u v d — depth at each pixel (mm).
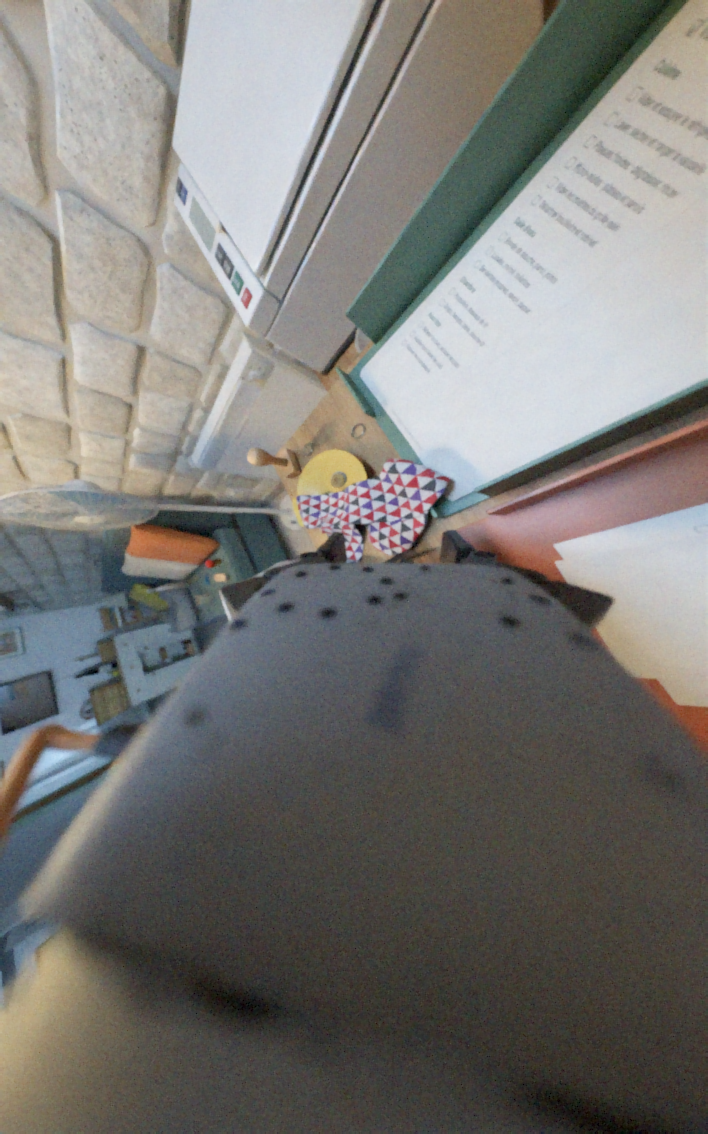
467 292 186
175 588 1735
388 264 184
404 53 195
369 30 185
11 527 1161
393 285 199
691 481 136
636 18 119
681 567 141
